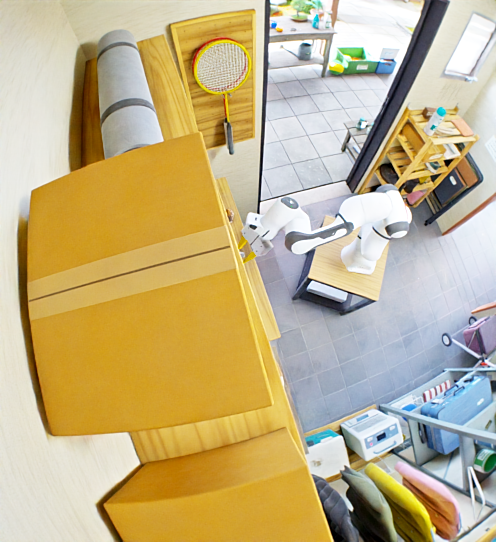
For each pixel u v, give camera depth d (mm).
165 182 317
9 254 296
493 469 919
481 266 2364
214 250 293
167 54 711
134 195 315
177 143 332
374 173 2321
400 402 2004
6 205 304
